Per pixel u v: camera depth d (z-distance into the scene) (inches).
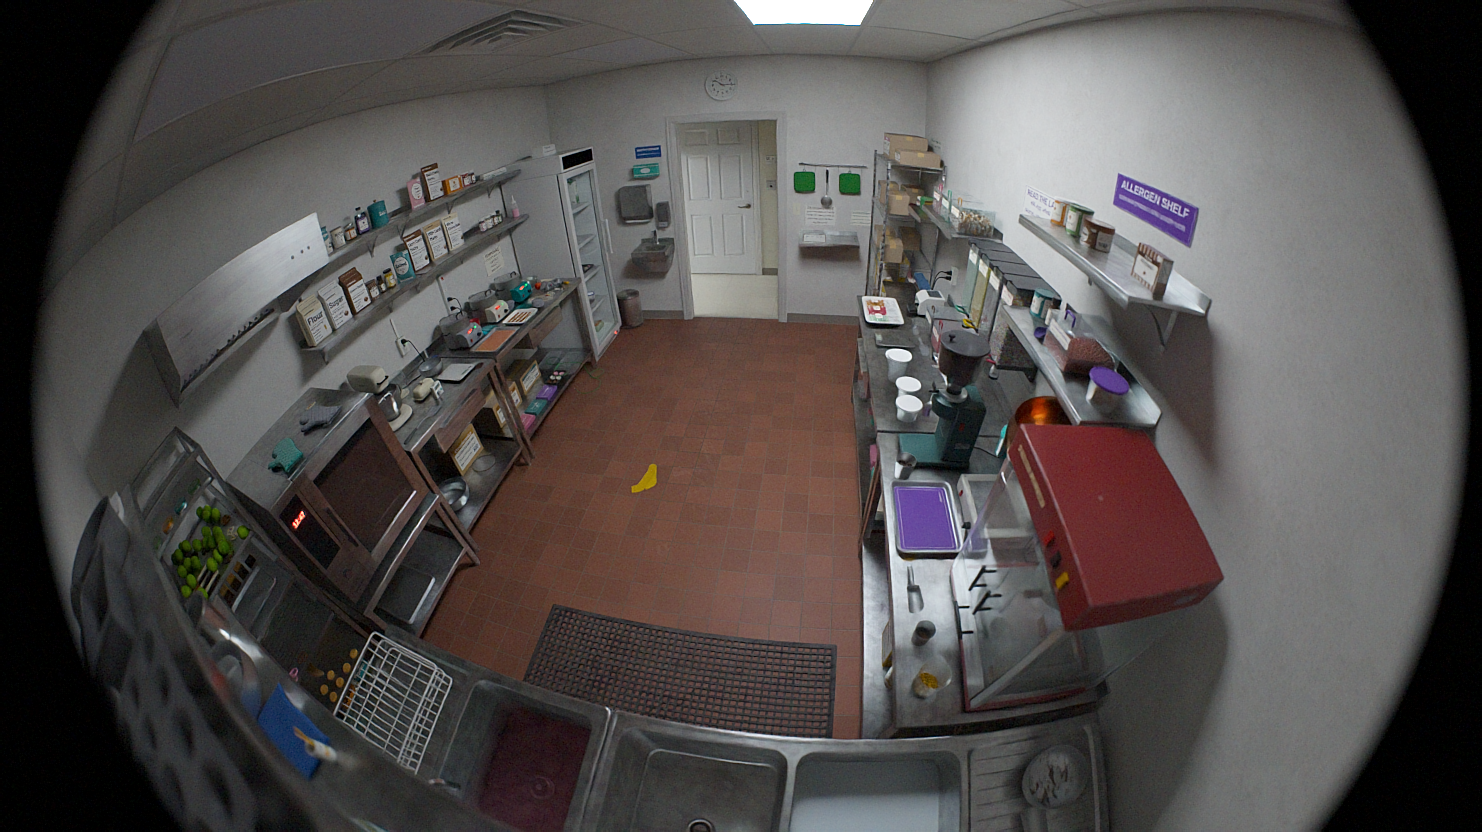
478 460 105.80
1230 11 9.81
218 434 40.11
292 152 47.22
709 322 184.37
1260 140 14.26
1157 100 26.44
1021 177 65.39
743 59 122.93
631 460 120.33
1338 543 8.78
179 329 20.76
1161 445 33.34
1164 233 31.34
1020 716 34.73
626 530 101.11
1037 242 62.47
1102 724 30.70
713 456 120.96
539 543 97.21
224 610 16.55
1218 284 24.25
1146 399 36.23
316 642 41.29
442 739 32.30
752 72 125.57
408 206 86.54
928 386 83.62
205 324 25.22
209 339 26.20
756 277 223.36
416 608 69.92
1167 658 24.99
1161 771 18.11
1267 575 15.73
